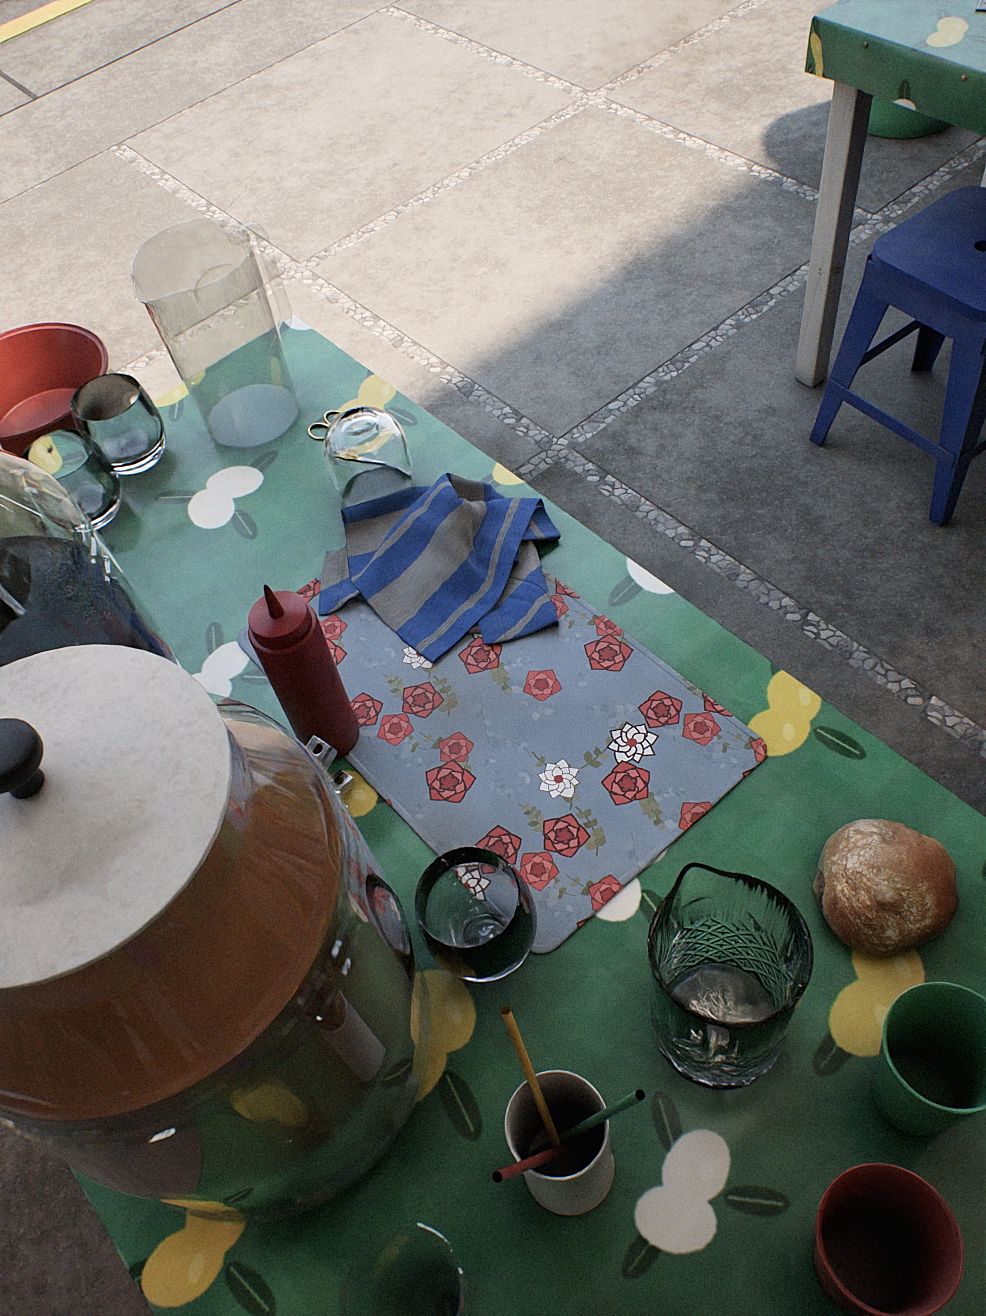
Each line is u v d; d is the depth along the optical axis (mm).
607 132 2993
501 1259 714
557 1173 737
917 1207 631
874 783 880
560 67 3235
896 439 2189
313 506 1144
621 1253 707
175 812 471
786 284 2521
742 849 861
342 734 932
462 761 937
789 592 1999
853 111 1826
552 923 842
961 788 1731
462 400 2420
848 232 2036
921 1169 714
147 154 3235
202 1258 736
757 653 967
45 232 3049
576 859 871
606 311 2540
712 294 2529
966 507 2065
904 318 2398
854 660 1899
